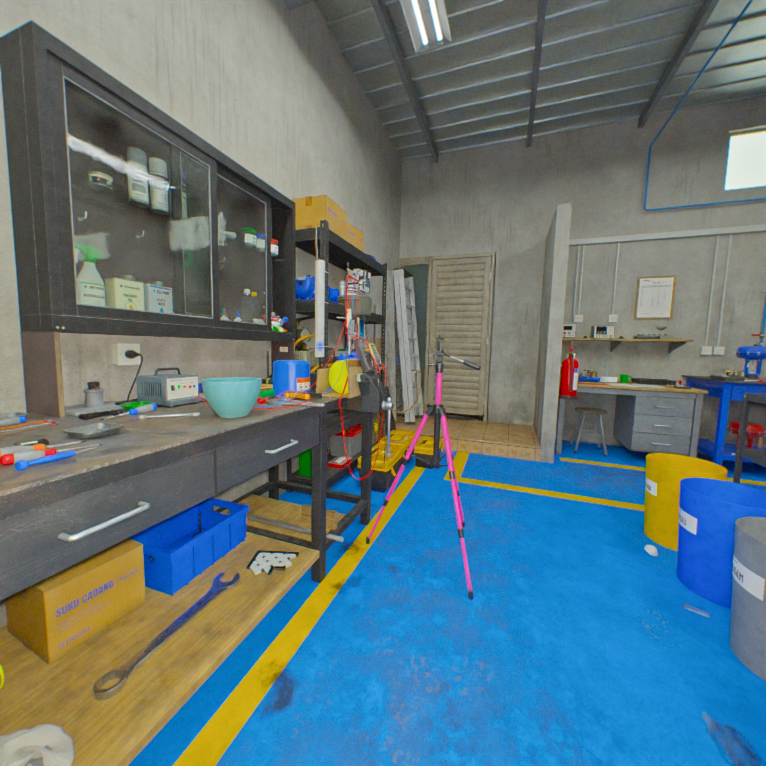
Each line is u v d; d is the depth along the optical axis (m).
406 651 1.193
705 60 2.907
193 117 1.621
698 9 2.479
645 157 3.614
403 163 4.527
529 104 3.473
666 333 3.672
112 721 0.810
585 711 1.007
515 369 4.240
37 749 0.681
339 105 2.904
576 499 2.457
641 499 2.483
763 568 1.102
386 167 4.010
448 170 4.332
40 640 0.955
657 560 1.753
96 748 0.756
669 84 3.174
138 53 1.375
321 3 2.499
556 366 3.163
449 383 4.509
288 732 0.935
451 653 1.189
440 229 4.426
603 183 3.764
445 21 2.190
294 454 1.284
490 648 1.213
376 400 1.629
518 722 0.973
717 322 3.514
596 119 3.673
